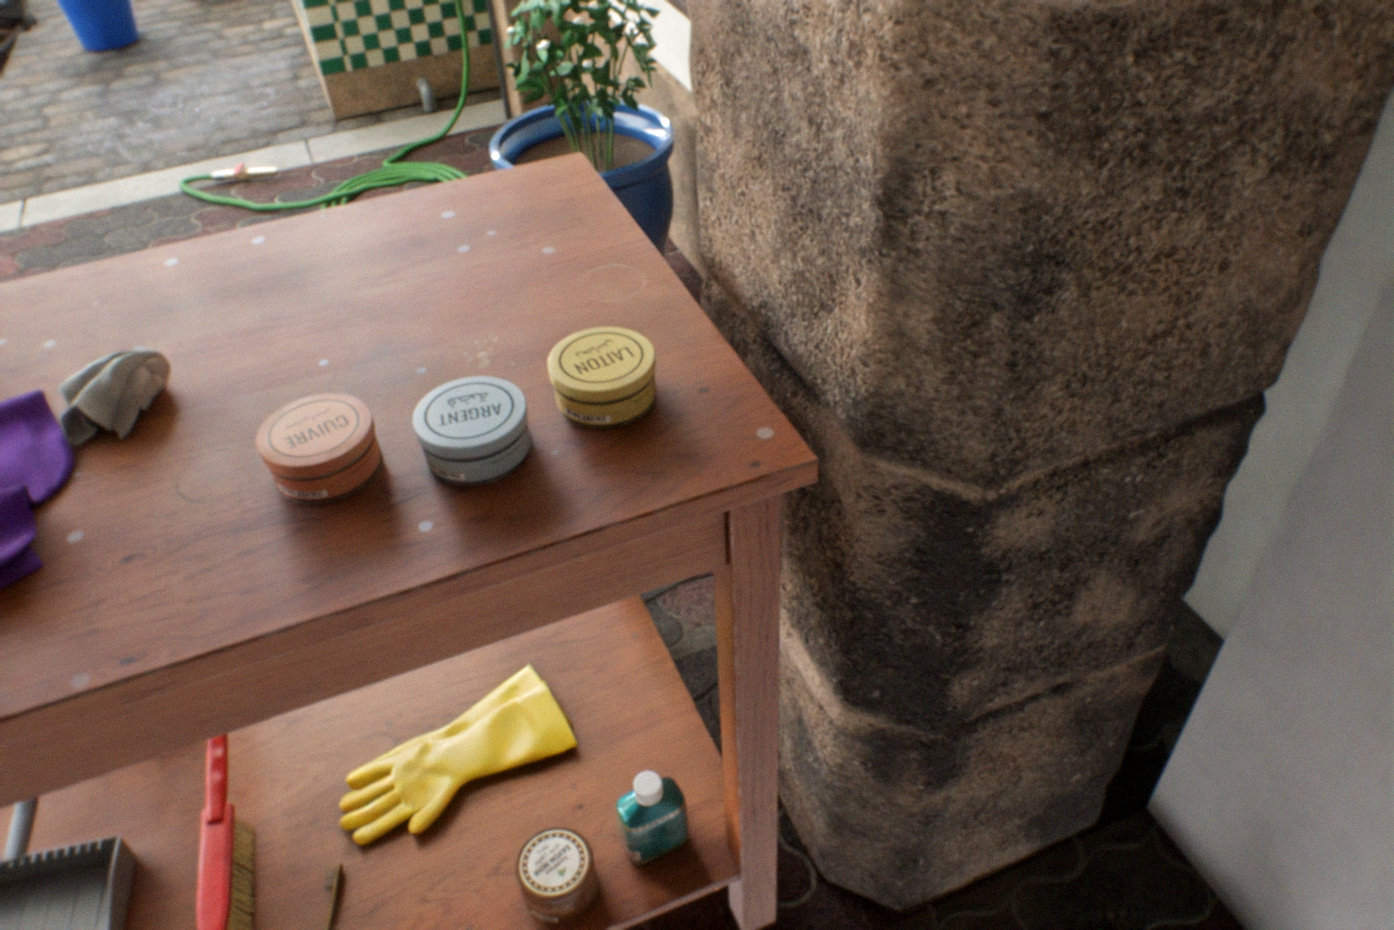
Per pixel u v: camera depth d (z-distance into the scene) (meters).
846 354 0.818
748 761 1.039
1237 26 0.628
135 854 1.239
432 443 0.747
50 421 0.839
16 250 2.726
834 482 0.924
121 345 0.930
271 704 0.748
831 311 0.827
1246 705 1.165
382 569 0.710
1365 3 0.668
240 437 0.824
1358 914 1.090
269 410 0.848
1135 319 0.766
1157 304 0.765
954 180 0.670
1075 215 0.680
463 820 1.257
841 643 1.022
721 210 0.997
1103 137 0.648
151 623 0.682
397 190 2.875
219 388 0.874
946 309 0.732
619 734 1.339
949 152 0.662
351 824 1.245
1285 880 1.184
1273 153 0.711
